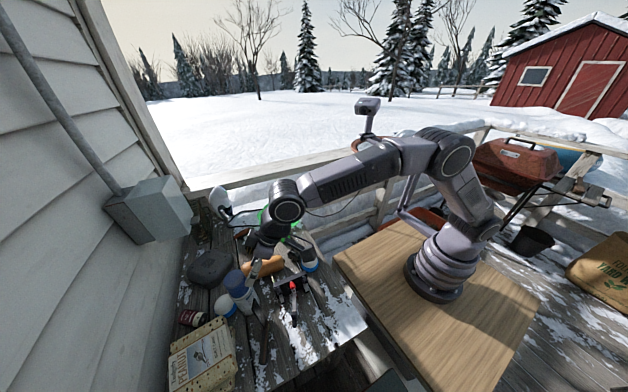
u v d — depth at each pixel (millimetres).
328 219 1454
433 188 1761
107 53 402
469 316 535
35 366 150
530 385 693
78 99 310
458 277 496
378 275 679
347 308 419
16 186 182
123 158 424
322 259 543
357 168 239
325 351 348
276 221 253
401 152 239
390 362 734
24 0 225
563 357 756
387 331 522
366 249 789
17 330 144
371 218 1582
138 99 517
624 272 835
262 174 770
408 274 639
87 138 319
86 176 303
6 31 174
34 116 218
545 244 1150
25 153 202
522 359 780
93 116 354
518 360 779
